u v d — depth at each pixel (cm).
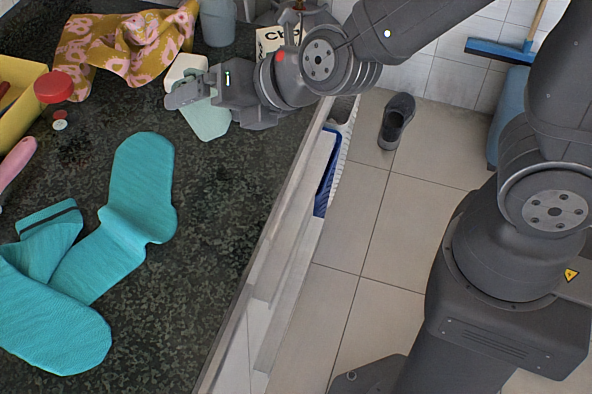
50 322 64.7
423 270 178.3
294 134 88.2
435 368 93.3
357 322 166.0
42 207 77.2
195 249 74.0
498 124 191.4
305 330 163.7
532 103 56.6
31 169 81.5
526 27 195.3
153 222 75.4
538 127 56.8
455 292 74.7
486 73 213.5
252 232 76.1
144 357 64.3
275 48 90.3
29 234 73.2
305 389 152.5
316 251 181.2
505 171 63.5
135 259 71.6
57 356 62.8
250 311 96.3
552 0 185.3
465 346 78.3
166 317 67.6
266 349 117.2
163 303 68.8
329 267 177.8
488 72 212.8
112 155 83.8
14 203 77.4
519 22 194.7
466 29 203.0
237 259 73.3
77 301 66.7
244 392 111.8
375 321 166.4
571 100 53.1
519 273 69.1
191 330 66.7
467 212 76.0
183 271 71.8
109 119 88.7
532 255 67.5
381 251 182.3
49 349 63.2
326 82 58.9
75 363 62.4
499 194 64.2
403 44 54.4
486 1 50.1
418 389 101.8
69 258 71.2
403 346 161.6
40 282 67.1
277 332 119.8
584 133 55.3
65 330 64.7
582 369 158.6
